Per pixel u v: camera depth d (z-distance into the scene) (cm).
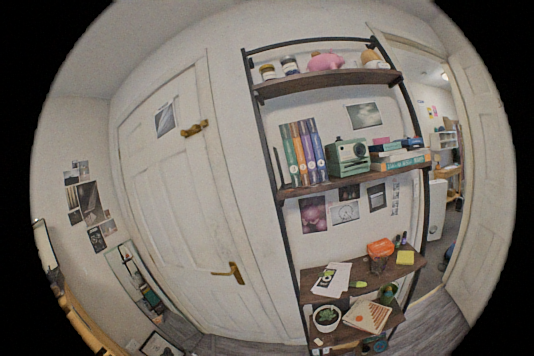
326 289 43.4
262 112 51.4
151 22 25.1
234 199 57.6
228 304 75.9
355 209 53.2
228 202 58.2
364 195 52.0
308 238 58.3
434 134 142.7
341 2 31.1
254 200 58.2
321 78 37.0
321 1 33.3
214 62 48.9
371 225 53.7
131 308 51.0
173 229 68.6
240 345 82.8
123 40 22.6
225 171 55.9
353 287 40.3
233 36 45.0
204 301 80.6
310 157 39.4
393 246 46.1
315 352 50.5
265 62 46.9
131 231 77.9
